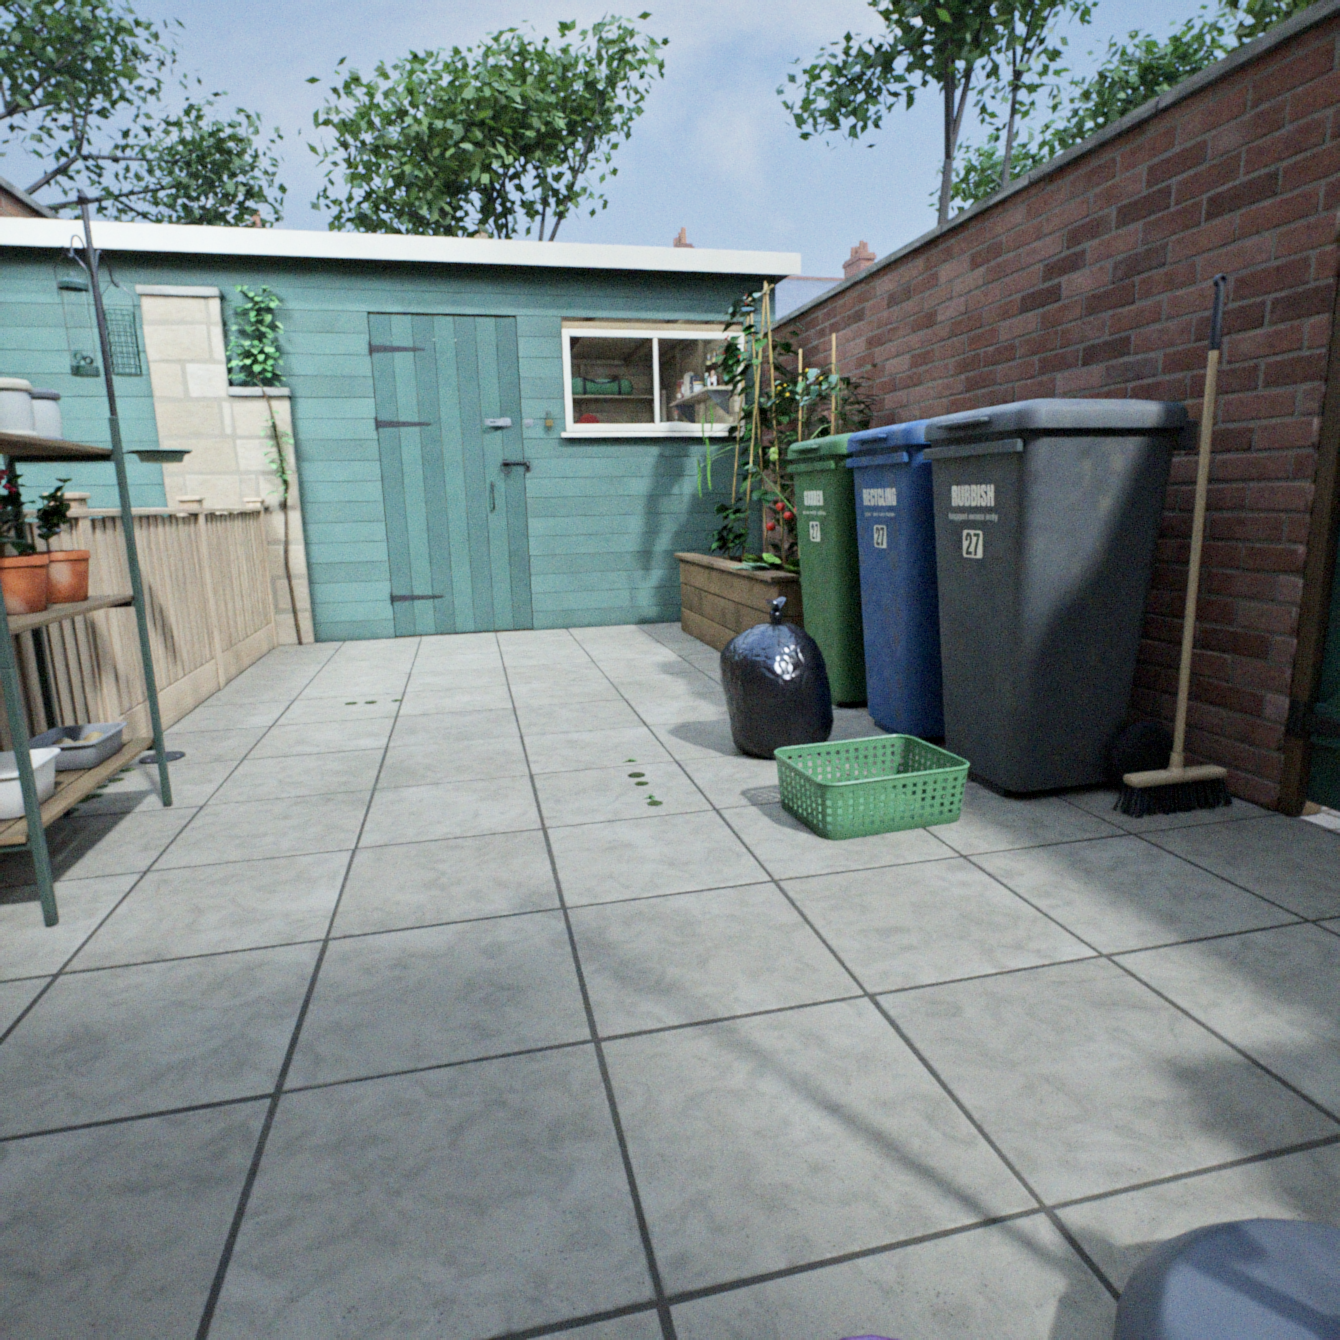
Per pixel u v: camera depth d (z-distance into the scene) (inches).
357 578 208.89
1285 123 80.90
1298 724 83.19
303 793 99.27
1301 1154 42.37
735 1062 50.21
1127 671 90.31
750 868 76.37
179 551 140.88
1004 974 58.71
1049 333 114.67
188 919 69.31
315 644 206.84
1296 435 81.81
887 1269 36.59
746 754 110.53
